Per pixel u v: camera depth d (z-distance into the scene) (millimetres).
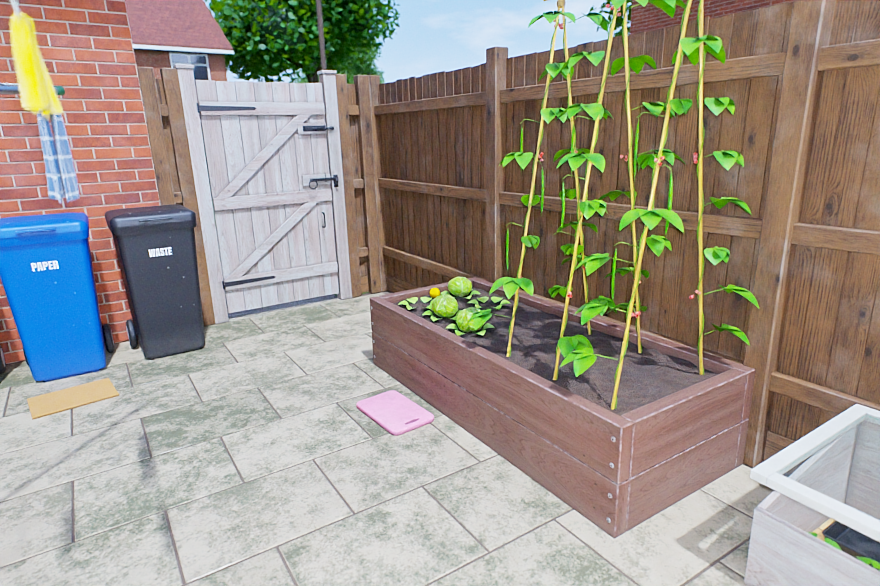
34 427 2852
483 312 2510
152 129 3832
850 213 1947
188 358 3680
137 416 2927
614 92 2678
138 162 3831
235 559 1914
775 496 1711
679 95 2401
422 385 2980
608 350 2580
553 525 2029
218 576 1844
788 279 2137
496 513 2100
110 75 3647
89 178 3701
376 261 4990
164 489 2309
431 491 2239
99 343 3460
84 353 3429
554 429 2121
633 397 2139
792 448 1719
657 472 2008
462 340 2634
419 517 2091
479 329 2890
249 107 4134
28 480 2407
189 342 3757
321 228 4666
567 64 2033
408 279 4770
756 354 2234
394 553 1917
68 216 3321
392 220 4844
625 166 2698
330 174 4606
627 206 2671
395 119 4488
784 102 1994
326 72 4376
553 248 3205
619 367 2011
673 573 1801
